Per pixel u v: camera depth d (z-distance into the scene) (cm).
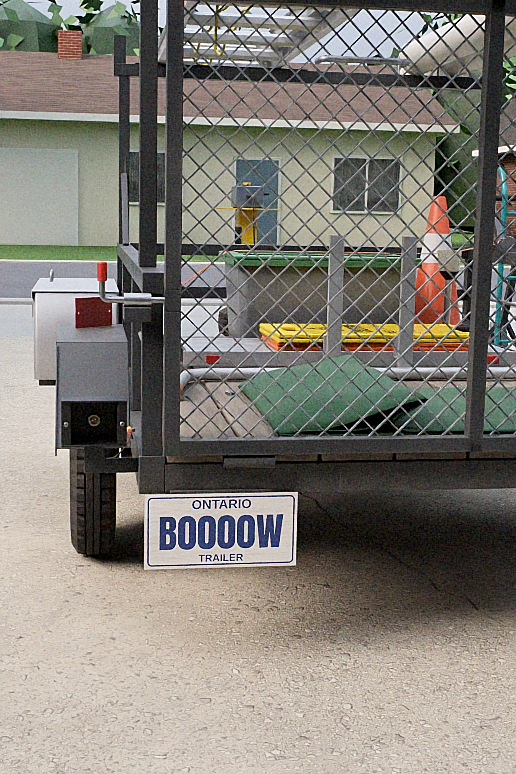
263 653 227.1
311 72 369.6
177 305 203.0
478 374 213.7
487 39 204.8
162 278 205.5
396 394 227.9
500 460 221.2
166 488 211.8
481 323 212.2
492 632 241.0
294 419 224.3
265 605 254.8
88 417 213.1
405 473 218.6
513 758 185.2
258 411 247.3
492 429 227.5
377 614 250.5
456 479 220.4
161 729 193.0
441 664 223.3
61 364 260.2
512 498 356.0
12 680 211.7
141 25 215.4
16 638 232.3
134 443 230.7
